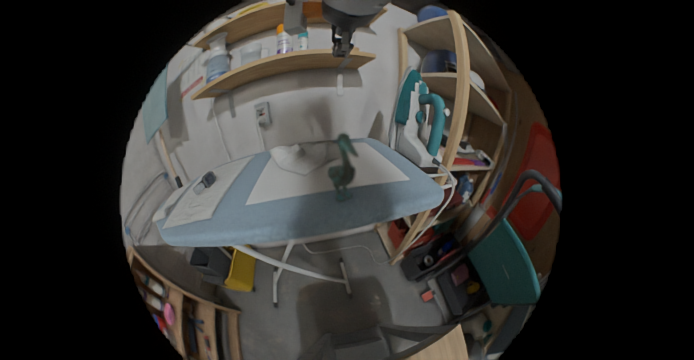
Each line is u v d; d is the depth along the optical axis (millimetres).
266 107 374
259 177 217
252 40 150
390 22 163
